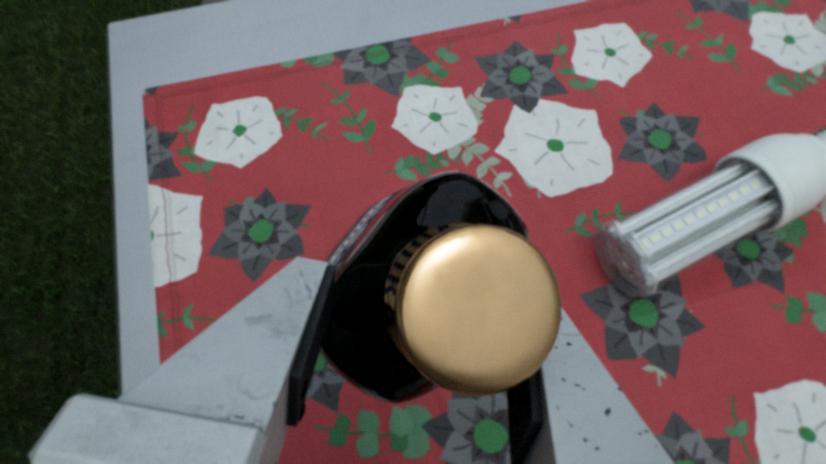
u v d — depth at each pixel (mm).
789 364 290
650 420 279
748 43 380
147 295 310
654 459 95
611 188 334
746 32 384
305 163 343
